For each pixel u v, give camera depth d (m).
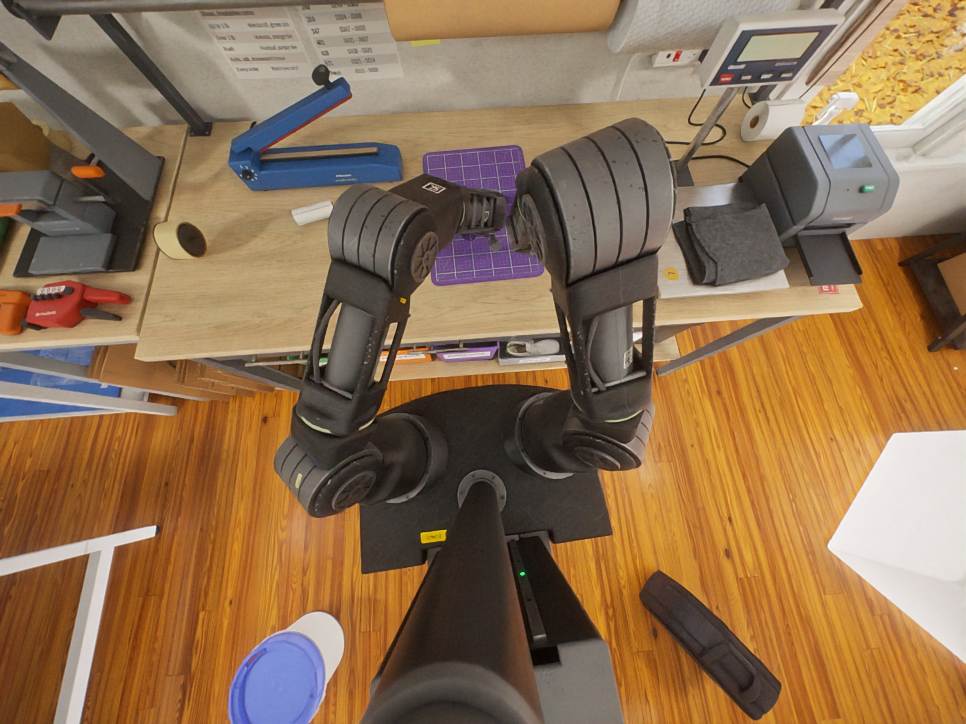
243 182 0.900
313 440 0.357
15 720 1.259
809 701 1.279
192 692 1.284
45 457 1.534
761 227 0.754
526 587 0.358
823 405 1.610
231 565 1.408
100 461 1.529
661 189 0.193
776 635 1.340
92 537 1.438
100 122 0.758
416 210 0.297
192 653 1.319
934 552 1.113
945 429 1.578
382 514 0.568
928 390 1.632
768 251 0.739
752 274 0.734
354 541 1.435
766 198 0.815
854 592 1.384
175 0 0.588
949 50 1.009
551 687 0.246
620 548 1.429
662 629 1.345
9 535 1.440
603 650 0.253
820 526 1.456
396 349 0.383
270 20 0.767
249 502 1.479
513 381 1.641
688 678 1.299
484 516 0.263
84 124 0.726
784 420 1.589
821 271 0.756
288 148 0.850
